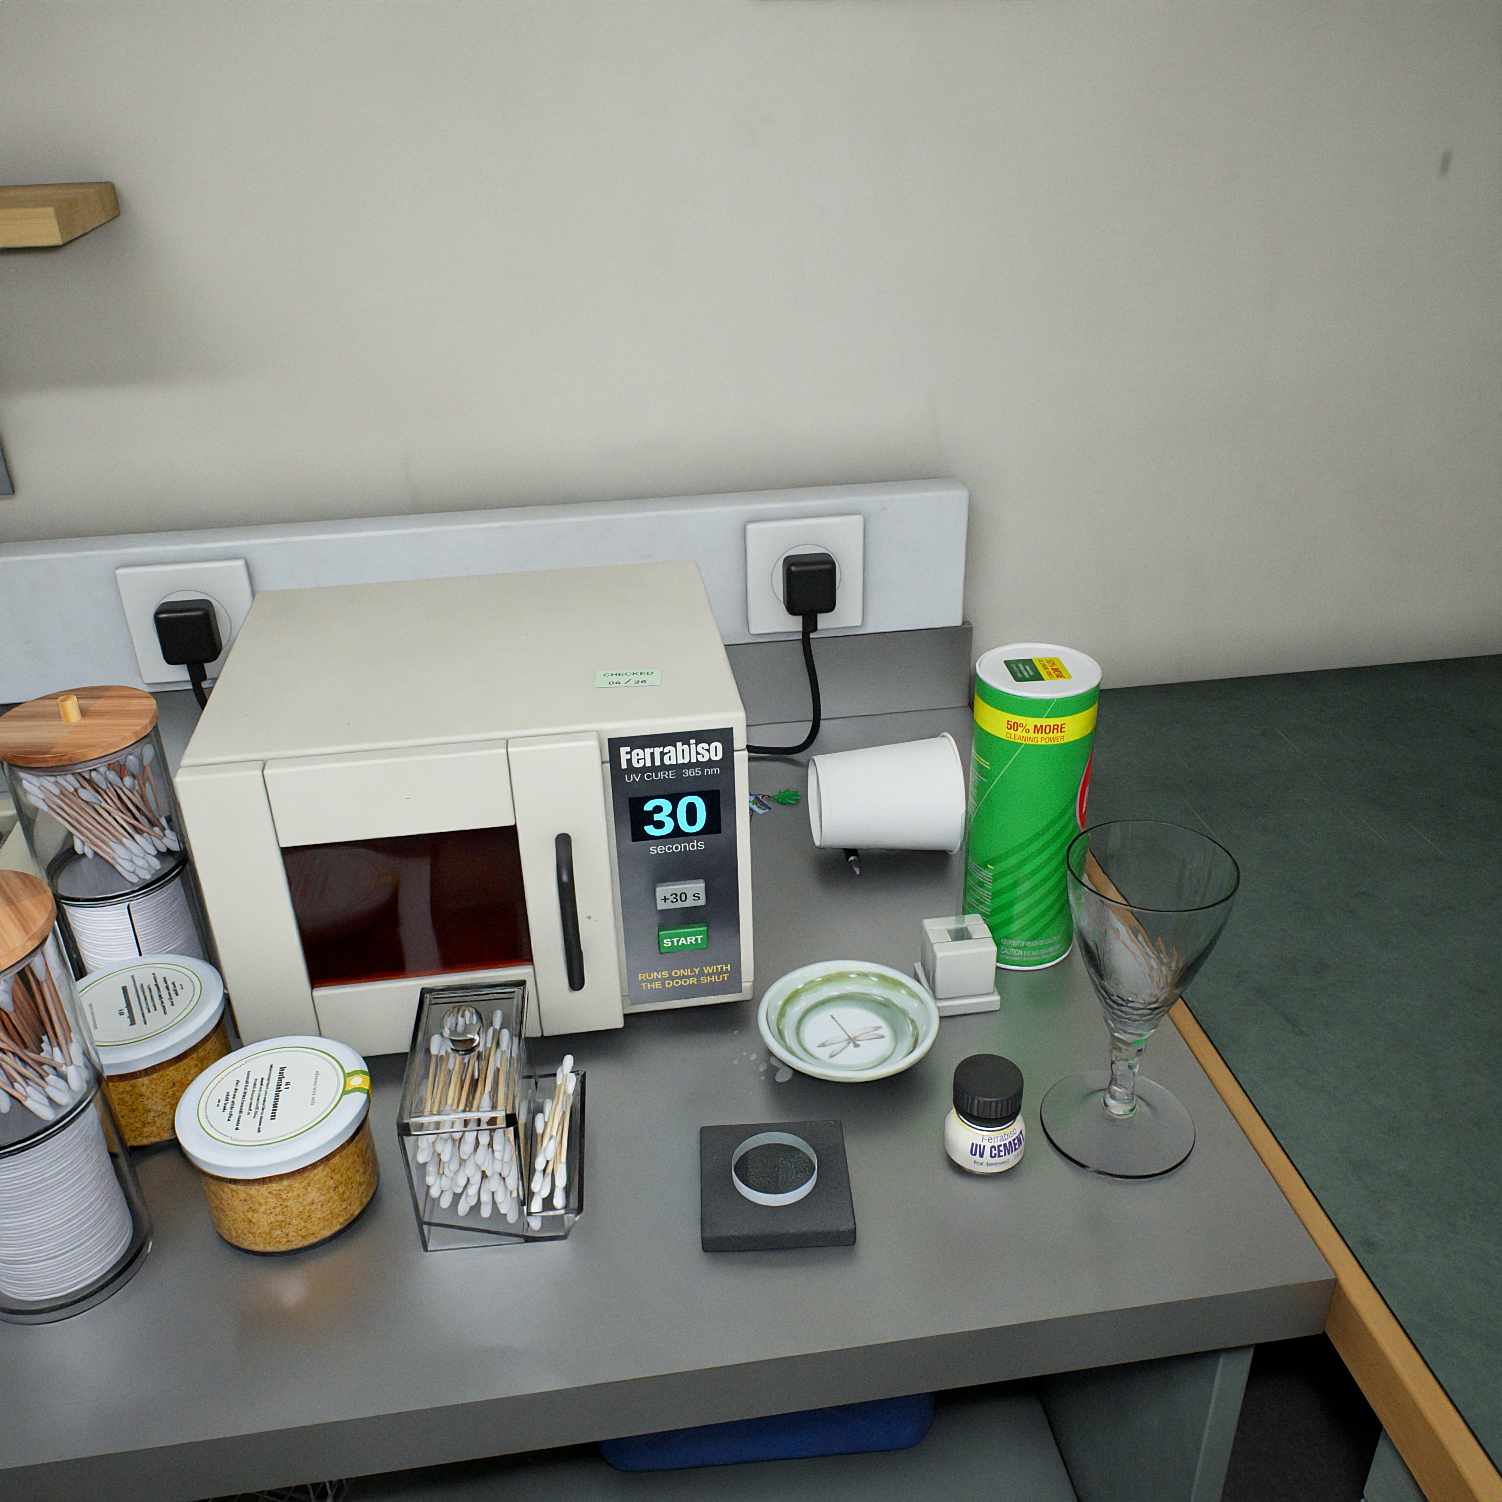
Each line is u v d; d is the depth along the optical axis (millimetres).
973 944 753
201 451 932
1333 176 956
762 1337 584
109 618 929
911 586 1004
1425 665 1144
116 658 942
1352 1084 710
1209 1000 772
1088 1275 608
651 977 746
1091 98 909
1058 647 766
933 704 1093
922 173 915
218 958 828
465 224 889
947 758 871
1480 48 930
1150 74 907
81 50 814
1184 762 1010
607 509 957
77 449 919
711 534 963
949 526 986
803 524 959
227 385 914
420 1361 577
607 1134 691
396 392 932
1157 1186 652
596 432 965
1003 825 758
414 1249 630
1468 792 963
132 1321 599
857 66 879
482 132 866
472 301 912
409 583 842
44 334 883
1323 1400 1507
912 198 922
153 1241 638
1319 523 1081
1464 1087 706
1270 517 1072
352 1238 636
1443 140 955
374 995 710
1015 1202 646
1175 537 1068
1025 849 760
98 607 924
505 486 973
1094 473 1033
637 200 897
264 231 874
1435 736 1036
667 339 942
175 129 840
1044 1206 643
